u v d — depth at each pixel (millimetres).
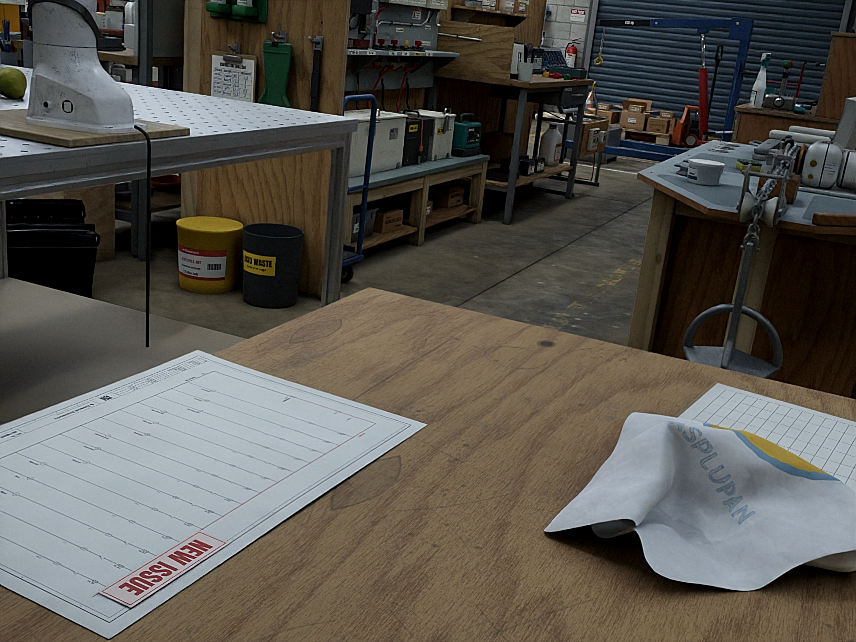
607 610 673
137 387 960
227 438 869
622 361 1195
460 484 833
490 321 1299
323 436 895
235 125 2110
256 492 779
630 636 646
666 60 12419
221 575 666
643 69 12551
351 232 4589
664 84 12484
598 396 1070
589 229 6092
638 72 12593
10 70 2132
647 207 7123
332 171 2510
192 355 1054
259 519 740
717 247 2939
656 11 12338
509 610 661
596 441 951
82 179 1652
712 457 791
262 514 747
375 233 4890
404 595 665
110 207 4231
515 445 923
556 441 941
